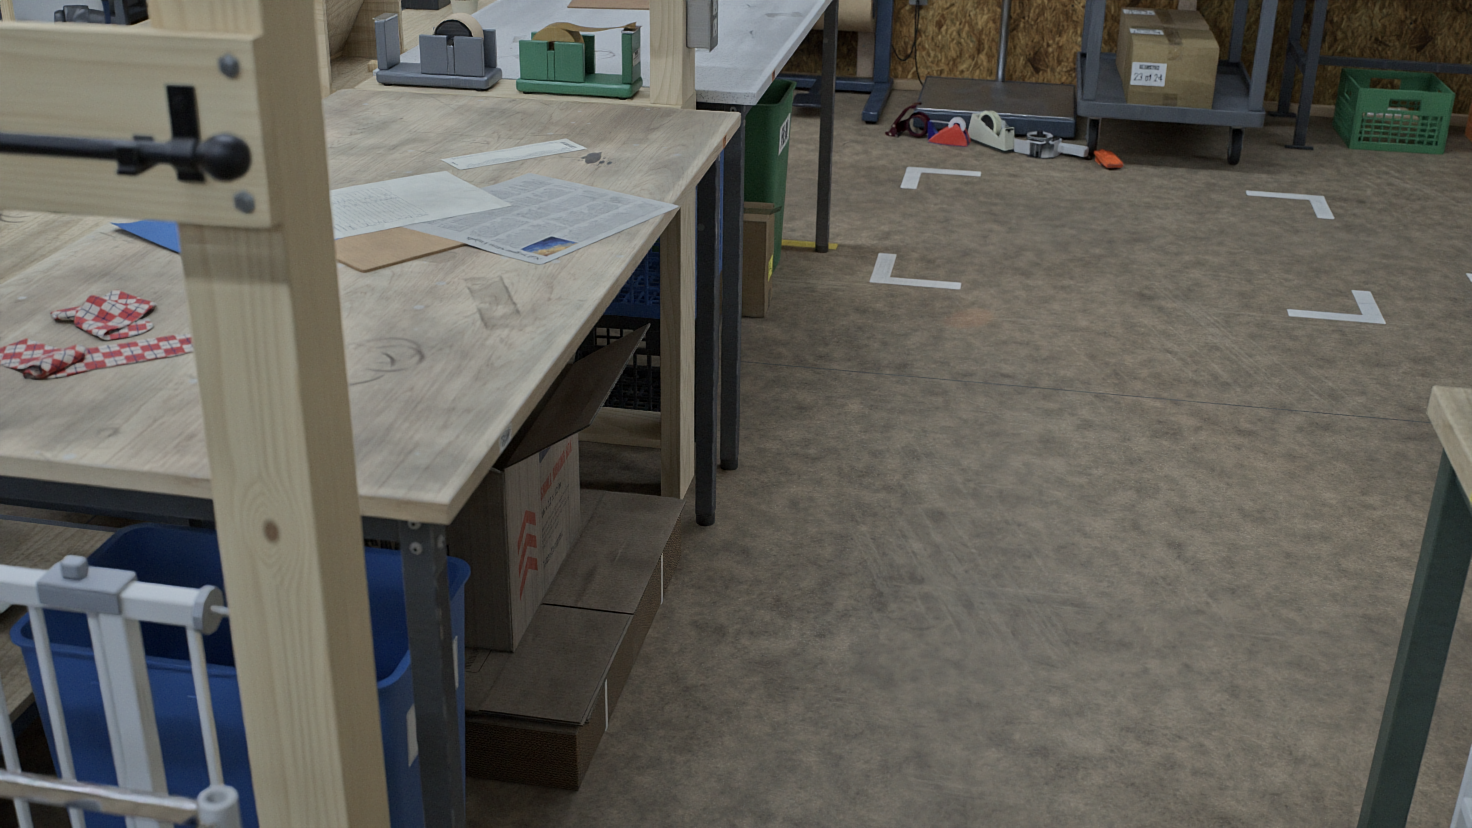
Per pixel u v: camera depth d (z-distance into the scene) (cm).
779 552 303.5
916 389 373.3
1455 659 273.1
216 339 125.1
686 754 246.5
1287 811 235.7
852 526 313.1
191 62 113.8
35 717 228.0
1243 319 417.4
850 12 604.8
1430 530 181.0
